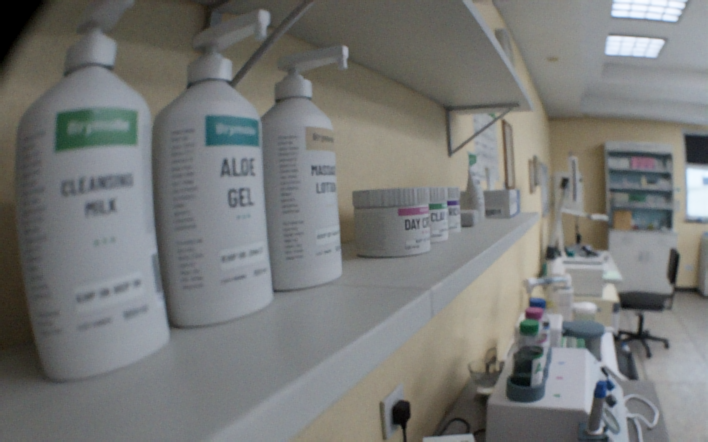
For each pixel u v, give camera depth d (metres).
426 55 0.574
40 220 0.124
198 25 0.310
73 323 0.139
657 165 4.906
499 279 1.747
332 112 0.549
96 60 0.137
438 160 0.973
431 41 0.510
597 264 2.916
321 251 0.319
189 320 0.221
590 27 2.399
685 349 3.256
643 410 0.947
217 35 0.210
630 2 2.139
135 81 0.261
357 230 0.452
